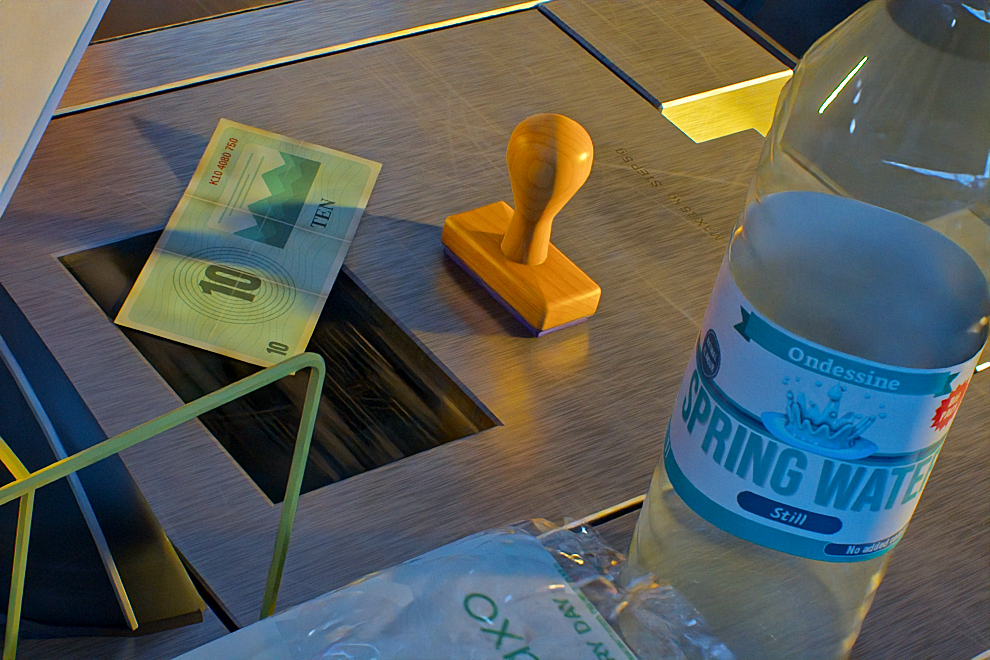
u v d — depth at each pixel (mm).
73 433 680
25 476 599
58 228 889
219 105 974
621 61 1066
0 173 588
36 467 685
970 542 855
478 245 906
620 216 971
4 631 728
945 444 897
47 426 675
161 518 780
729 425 708
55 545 705
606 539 817
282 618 644
